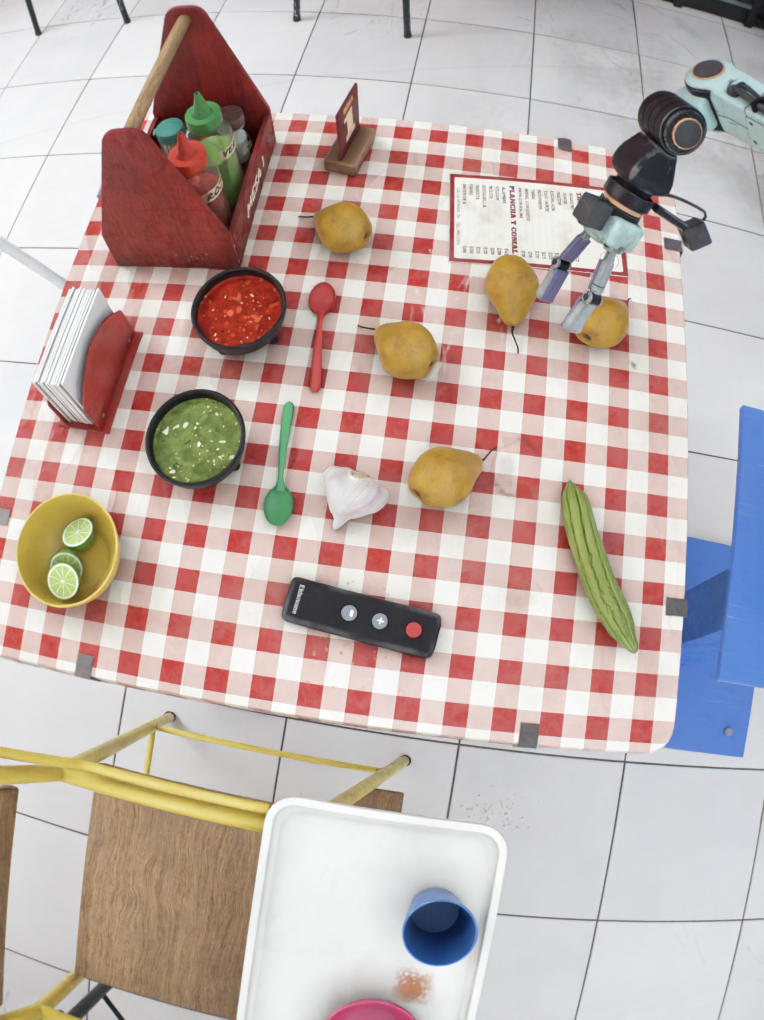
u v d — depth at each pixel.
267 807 0.722
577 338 0.890
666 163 0.562
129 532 0.826
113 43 2.057
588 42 2.029
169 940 0.840
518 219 0.938
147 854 0.873
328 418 0.862
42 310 1.753
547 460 0.847
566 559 0.816
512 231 0.932
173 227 0.836
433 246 0.927
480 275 0.914
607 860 1.396
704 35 2.070
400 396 0.869
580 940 1.347
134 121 0.689
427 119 1.912
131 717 1.482
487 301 0.904
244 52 2.012
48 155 1.913
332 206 0.882
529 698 0.775
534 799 1.436
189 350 0.888
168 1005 1.303
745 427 0.867
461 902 0.640
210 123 0.784
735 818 1.410
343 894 0.700
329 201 0.949
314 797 1.440
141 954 0.832
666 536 0.822
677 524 0.826
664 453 0.849
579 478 0.841
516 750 1.467
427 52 2.000
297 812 0.724
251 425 0.860
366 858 0.710
